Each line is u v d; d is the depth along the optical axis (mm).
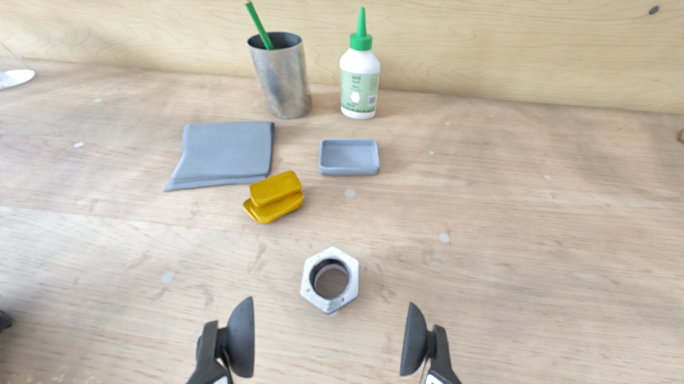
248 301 117
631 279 204
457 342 169
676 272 210
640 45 327
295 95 318
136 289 184
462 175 282
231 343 103
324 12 336
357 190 260
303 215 236
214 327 107
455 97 408
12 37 421
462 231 230
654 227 242
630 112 395
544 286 198
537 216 245
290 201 218
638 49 331
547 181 280
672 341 174
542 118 373
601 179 286
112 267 195
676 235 236
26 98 356
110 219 225
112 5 359
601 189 275
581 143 333
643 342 173
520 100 412
